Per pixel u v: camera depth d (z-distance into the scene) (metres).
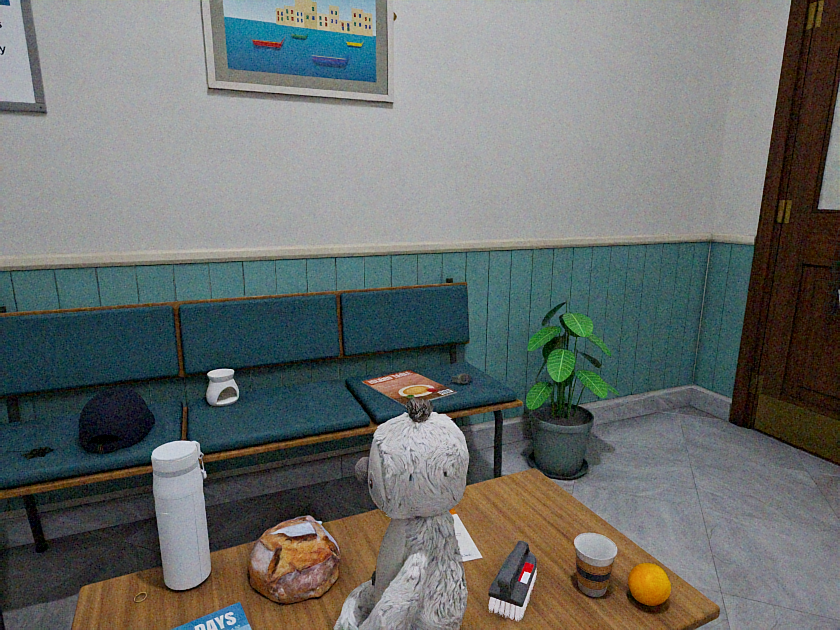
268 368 1.914
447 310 2.039
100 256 1.621
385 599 0.696
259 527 1.806
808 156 2.235
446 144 2.013
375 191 1.942
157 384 1.775
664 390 2.792
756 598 1.498
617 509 1.921
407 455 0.704
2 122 1.475
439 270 2.107
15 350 1.505
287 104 1.759
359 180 1.909
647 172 2.434
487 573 0.968
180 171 1.676
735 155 2.531
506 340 2.309
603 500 1.977
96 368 1.588
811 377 2.304
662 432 2.549
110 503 1.788
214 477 1.927
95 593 0.915
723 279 2.637
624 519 1.862
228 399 1.678
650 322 2.635
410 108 1.928
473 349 2.250
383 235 1.990
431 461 0.702
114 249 1.648
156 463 0.867
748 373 2.547
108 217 1.624
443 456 0.711
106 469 1.323
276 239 1.837
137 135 1.609
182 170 1.677
